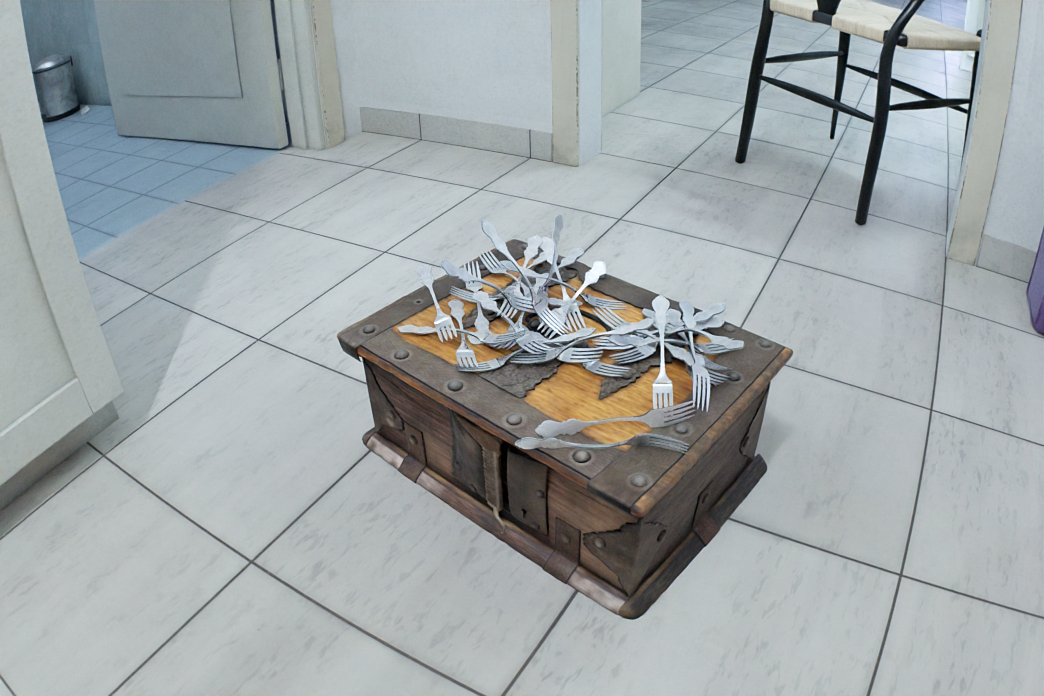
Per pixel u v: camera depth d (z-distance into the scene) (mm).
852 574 776
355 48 1973
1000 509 825
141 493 920
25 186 750
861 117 1445
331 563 830
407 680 700
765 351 838
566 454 712
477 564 828
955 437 951
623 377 805
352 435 1018
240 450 994
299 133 1986
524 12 1659
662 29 3332
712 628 737
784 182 1720
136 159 2098
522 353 843
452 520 885
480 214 1589
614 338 798
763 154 1880
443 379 816
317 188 1760
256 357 1179
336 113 1979
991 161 1242
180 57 1996
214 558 831
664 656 713
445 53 1834
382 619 765
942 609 714
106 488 925
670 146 1922
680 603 768
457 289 952
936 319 1208
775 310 1245
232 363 1167
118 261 1505
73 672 673
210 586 795
